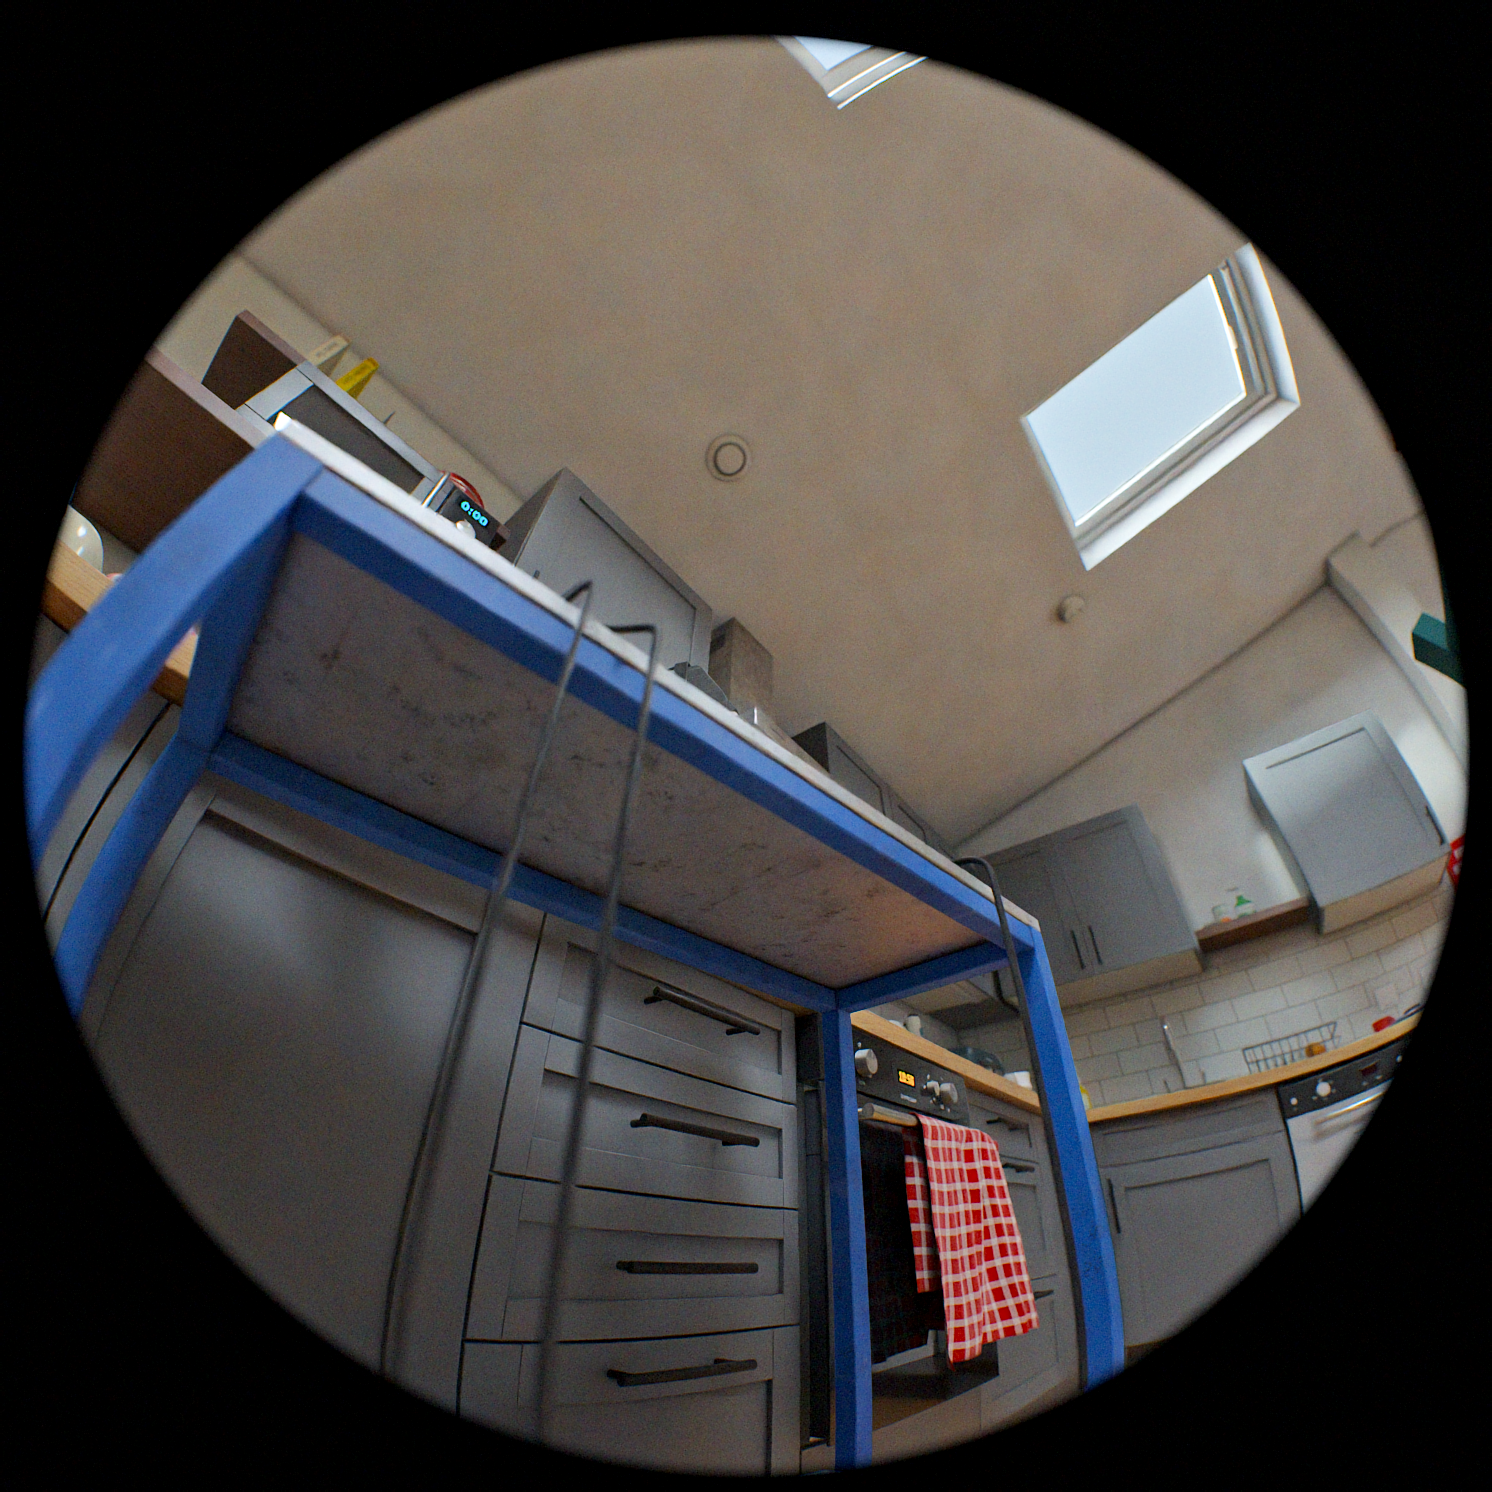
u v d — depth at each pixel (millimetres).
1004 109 1448
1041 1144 1699
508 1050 606
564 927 725
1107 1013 2593
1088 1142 530
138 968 393
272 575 326
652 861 573
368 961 541
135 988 386
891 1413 723
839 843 494
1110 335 1939
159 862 428
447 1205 494
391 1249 449
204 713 390
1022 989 495
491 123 1298
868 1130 971
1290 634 2874
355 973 528
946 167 1556
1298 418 2239
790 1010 1016
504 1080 589
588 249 1553
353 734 445
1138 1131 1860
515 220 1470
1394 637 2355
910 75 1368
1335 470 2430
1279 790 2304
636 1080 715
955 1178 995
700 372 1814
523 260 1536
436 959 595
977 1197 1023
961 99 1425
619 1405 519
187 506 888
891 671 2669
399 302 1529
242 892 478
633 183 1471
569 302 1627
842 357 1860
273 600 352
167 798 389
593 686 368
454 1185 507
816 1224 819
